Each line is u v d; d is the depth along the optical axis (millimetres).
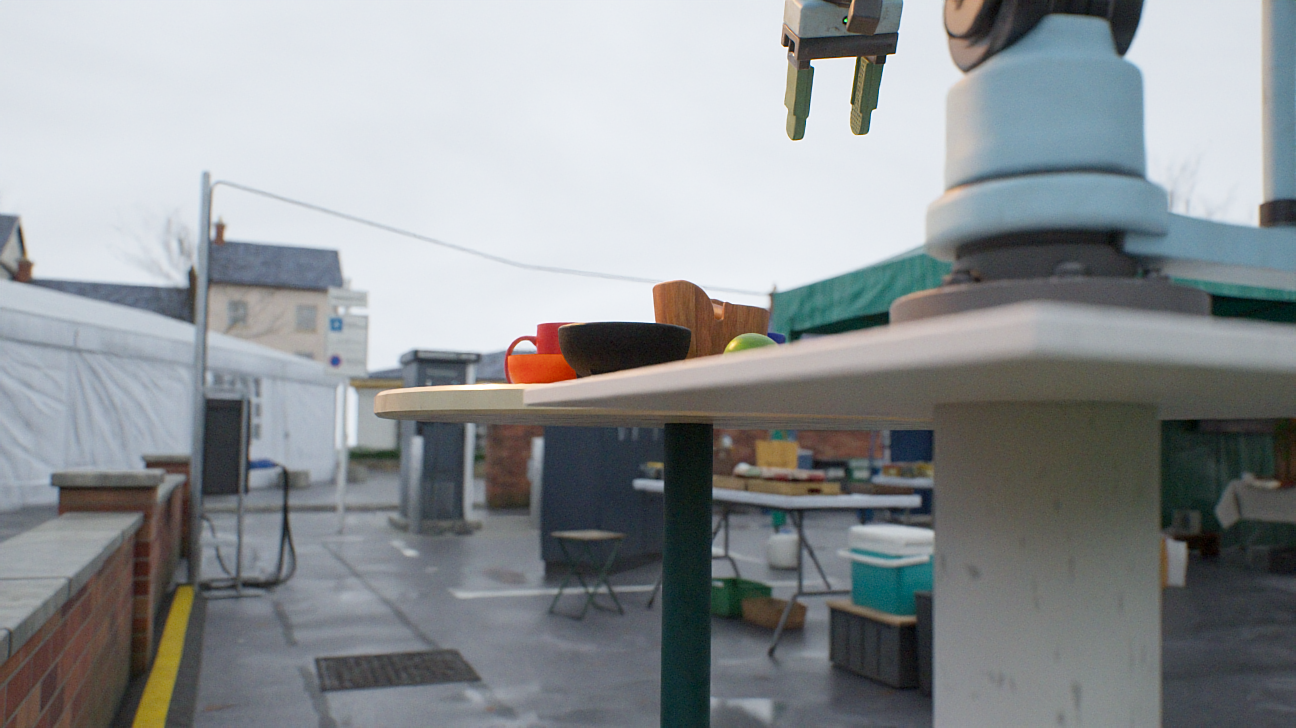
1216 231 521
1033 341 243
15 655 1709
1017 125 499
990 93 510
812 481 4568
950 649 513
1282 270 541
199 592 5937
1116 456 480
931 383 354
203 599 5763
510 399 815
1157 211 492
